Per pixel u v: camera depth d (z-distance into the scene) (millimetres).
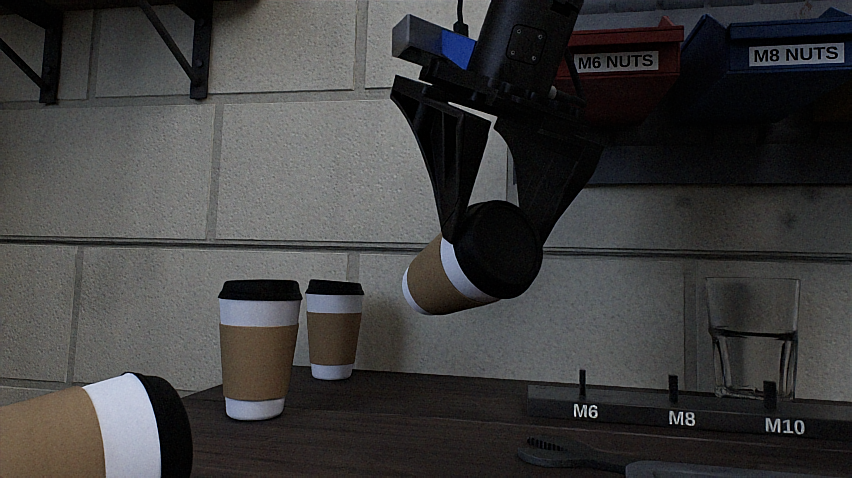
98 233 772
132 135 775
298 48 740
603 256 647
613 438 411
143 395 240
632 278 637
